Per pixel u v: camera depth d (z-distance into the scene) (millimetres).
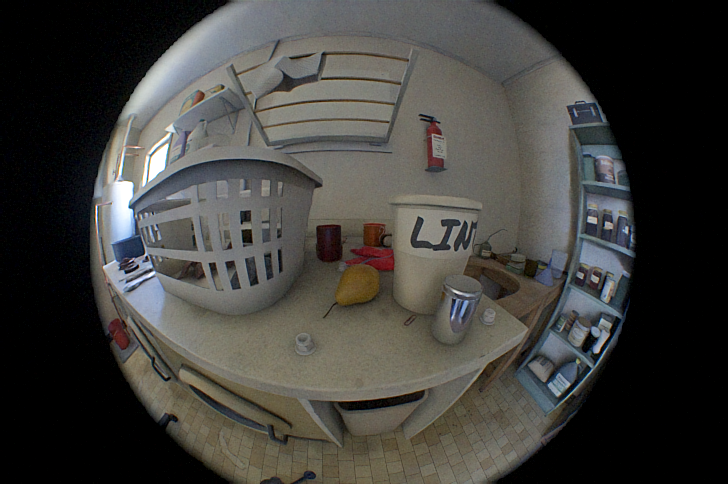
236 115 570
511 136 750
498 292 1058
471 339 150
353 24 378
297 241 303
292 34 387
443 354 137
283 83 288
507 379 535
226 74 436
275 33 323
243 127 608
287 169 195
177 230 268
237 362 106
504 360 480
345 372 124
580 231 277
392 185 780
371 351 153
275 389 100
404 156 749
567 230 455
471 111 697
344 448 333
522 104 529
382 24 371
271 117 609
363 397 110
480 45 305
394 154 743
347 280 232
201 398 181
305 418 239
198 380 156
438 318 158
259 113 602
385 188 780
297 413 228
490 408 391
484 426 289
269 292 215
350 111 653
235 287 247
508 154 786
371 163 745
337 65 569
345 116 658
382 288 299
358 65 581
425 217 179
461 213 166
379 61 578
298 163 190
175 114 400
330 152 712
